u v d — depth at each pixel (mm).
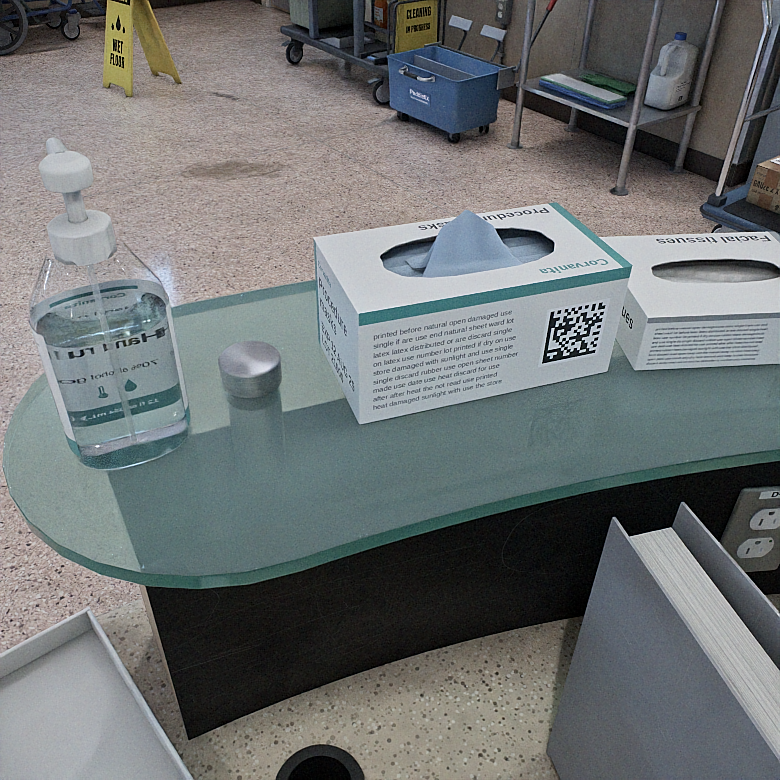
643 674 466
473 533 636
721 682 390
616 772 523
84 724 654
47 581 1708
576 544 683
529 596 715
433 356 488
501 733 661
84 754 634
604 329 525
